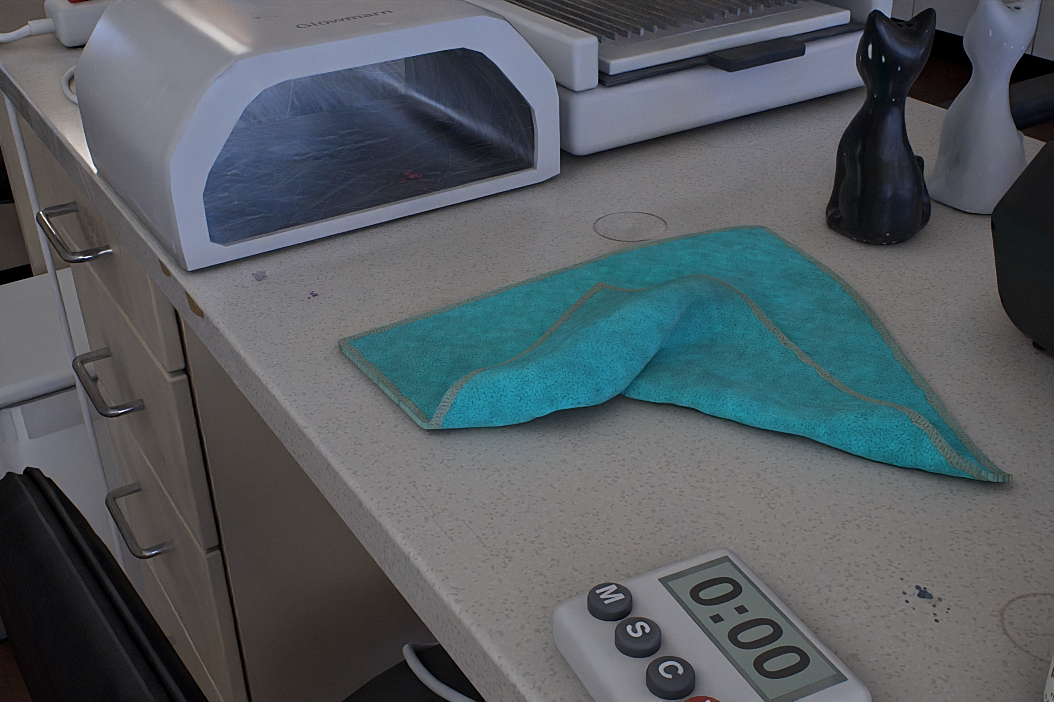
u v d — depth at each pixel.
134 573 1.404
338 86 0.805
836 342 0.536
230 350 0.565
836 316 0.557
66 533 0.501
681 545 0.422
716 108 0.768
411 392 0.509
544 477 0.459
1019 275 0.511
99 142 0.710
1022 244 0.499
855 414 0.467
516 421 0.483
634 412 0.497
